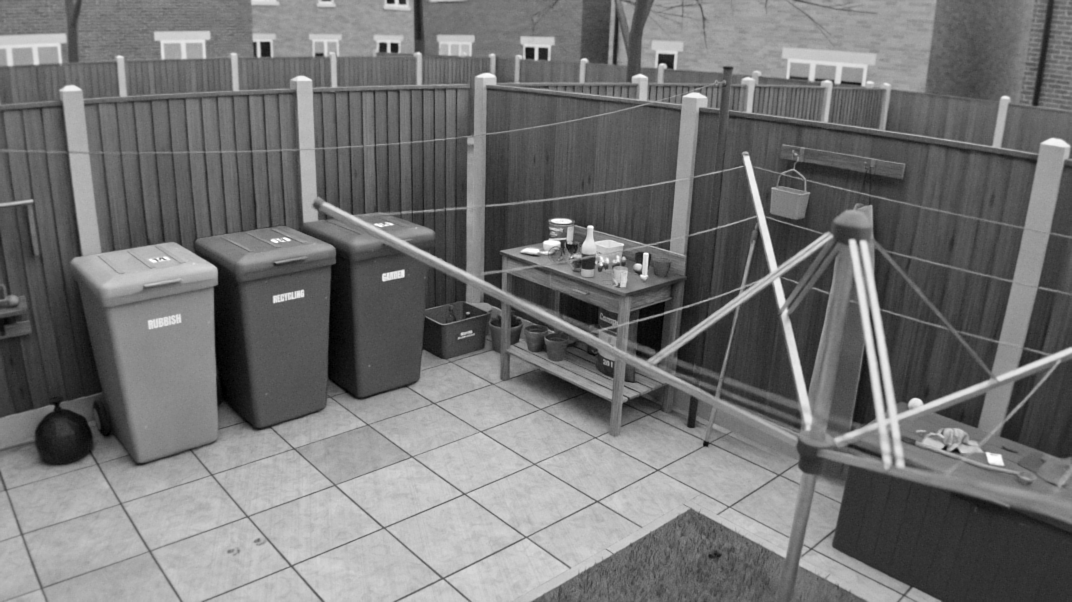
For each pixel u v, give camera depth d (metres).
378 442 4.195
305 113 4.621
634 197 4.688
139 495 3.566
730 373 4.409
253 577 3.068
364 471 3.905
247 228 4.604
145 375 3.656
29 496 3.471
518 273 4.709
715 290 4.378
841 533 3.362
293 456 4.005
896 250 3.537
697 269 4.436
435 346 5.342
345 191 4.997
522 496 3.754
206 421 3.981
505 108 5.395
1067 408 3.086
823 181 3.751
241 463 3.907
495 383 4.990
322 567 3.162
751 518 3.633
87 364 4.148
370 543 3.339
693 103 4.184
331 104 4.764
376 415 4.494
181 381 3.804
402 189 5.287
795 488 3.894
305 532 3.386
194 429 3.945
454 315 5.642
